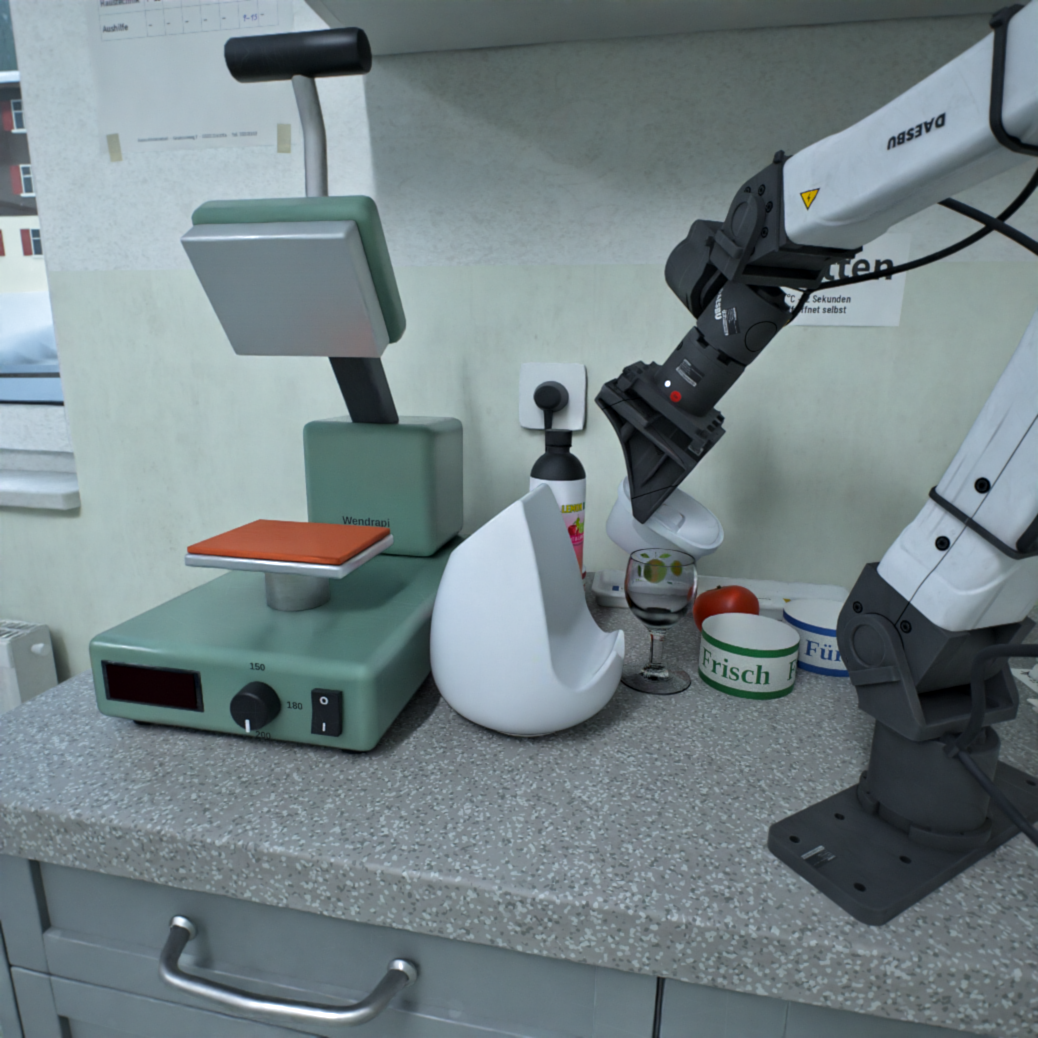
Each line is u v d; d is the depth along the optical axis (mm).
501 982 418
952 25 679
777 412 797
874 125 370
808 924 324
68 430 1128
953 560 337
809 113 722
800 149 731
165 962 417
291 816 395
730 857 368
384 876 356
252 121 840
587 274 804
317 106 507
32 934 483
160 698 458
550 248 805
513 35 733
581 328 819
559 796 418
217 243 467
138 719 470
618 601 744
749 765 454
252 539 517
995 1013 305
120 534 1022
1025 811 394
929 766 359
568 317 820
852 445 789
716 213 762
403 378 878
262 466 948
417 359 869
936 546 346
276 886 373
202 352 926
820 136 724
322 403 908
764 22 695
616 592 739
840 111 716
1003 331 732
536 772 442
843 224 402
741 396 801
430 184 816
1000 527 317
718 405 809
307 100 501
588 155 774
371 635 475
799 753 469
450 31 727
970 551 330
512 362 845
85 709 510
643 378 545
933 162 339
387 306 514
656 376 556
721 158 748
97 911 475
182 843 379
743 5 663
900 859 357
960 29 679
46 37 868
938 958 306
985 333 736
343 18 702
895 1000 314
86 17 851
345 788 422
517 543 438
